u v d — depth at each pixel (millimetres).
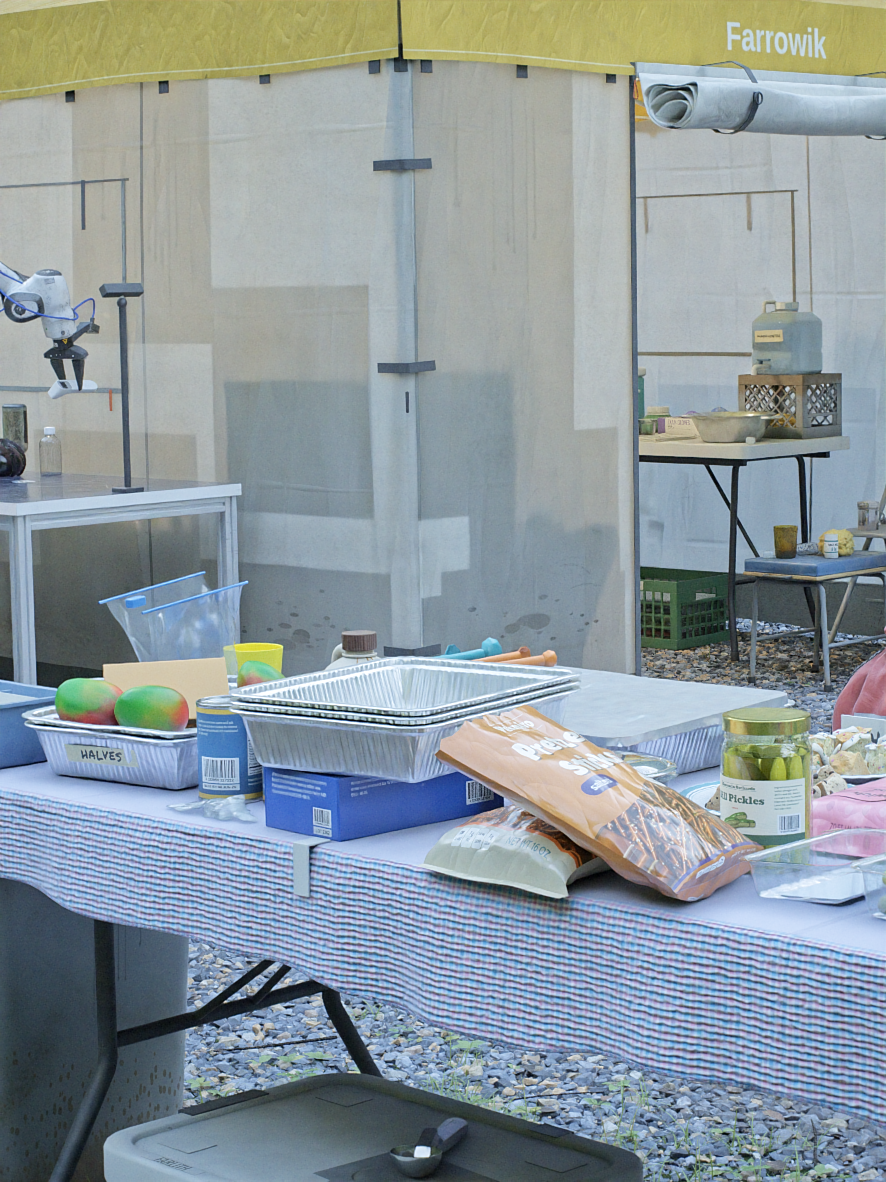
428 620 7043
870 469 9702
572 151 7312
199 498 7165
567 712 3188
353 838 2825
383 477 7019
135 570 7731
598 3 7348
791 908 2483
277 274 7221
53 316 7392
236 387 7361
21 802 3137
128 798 3077
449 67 6964
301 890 2801
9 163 7964
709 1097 4397
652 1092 4434
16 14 7889
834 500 9819
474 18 7007
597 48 7348
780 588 10021
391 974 2734
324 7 6997
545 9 7197
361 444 7059
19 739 3284
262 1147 3249
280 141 7169
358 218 6992
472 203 7049
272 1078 4560
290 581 7297
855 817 2706
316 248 7104
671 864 2467
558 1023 2567
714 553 10223
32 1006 3820
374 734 2759
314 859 2795
